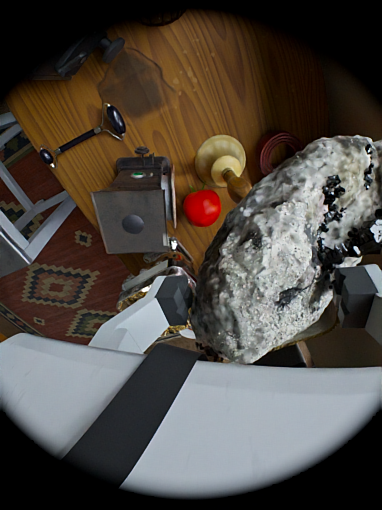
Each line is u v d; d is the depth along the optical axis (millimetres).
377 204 79
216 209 322
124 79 260
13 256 509
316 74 262
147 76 260
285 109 294
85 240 1294
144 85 266
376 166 76
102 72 252
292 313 76
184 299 100
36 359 64
